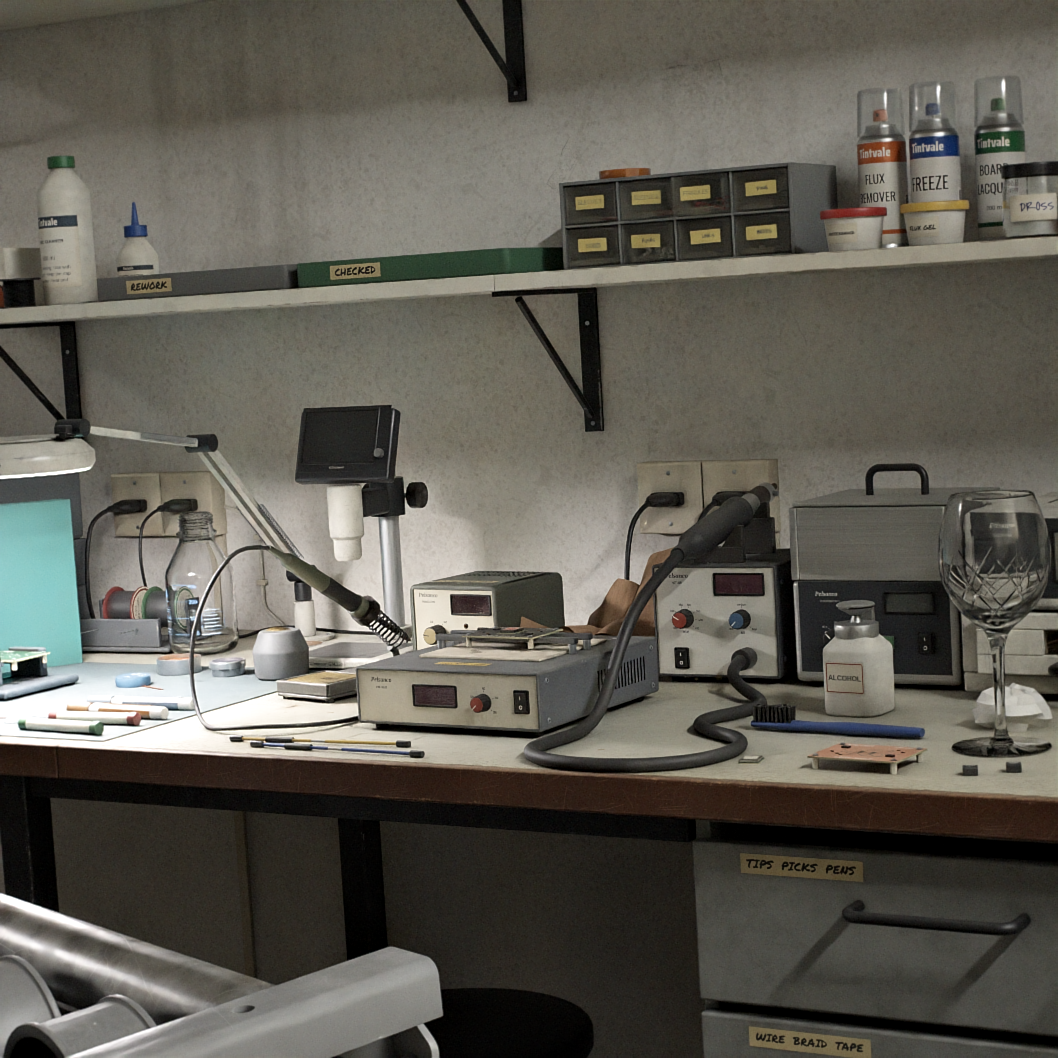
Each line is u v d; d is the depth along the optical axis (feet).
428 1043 4.239
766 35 8.635
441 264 8.647
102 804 10.657
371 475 8.758
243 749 7.213
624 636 7.304
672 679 8.055
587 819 6.823
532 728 7.095
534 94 9.146
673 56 8.832
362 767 6.891
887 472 8.585
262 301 8.940
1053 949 5.997
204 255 10.031
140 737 7.538
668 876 9.227
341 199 9.649
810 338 8.679
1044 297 8.221
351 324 9.692
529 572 8.760
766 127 8.675
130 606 9.672
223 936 10.387
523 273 8.356
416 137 9.437
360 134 9.569
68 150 10.341
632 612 7.354
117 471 10.400
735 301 8.815
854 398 8.618
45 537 9.213
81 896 10.782
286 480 9.944
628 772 6.506
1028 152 8.193
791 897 6.354
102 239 10.300
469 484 9.490
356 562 9.810
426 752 6.985
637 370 9.053
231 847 10.309
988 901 6.071
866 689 7.117
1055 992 6.007
